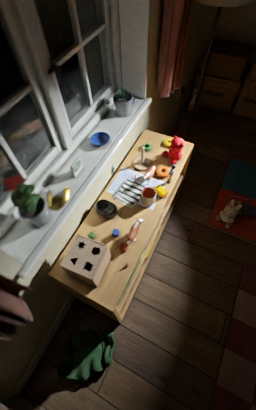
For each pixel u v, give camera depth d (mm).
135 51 1254
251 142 2384
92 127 1314
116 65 1311
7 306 652
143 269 1675
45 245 951
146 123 1668
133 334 1499
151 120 1751
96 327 1530
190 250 1788
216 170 2205
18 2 675
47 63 853
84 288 1052
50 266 1133
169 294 1620
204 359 1410
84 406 1316
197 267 1715
